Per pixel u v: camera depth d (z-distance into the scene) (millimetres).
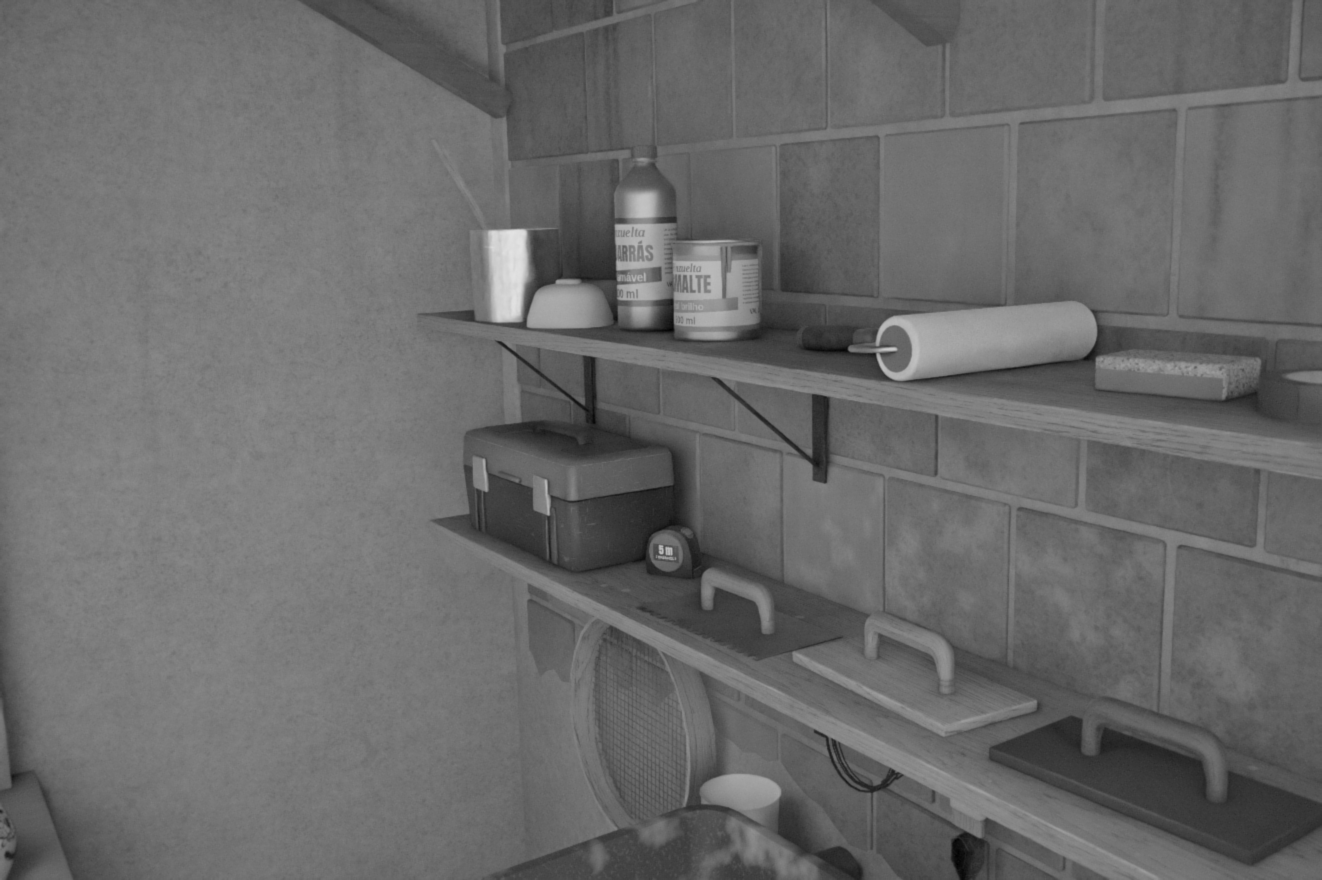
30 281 1978
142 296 2066
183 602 2164
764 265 1709
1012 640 1415
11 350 1976
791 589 1702
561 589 1749
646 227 1648
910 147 1452
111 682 2119
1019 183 1327
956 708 1258
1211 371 994
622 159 1986
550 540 1845
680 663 1909
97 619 2095
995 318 1182
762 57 1659
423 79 2262
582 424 2190
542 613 2407
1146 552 1244
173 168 2064
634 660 2129
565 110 2108
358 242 2239
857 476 1595
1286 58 1074
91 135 1994
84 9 1965
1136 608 1261
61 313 2007
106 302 2039
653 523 1858
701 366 1397
